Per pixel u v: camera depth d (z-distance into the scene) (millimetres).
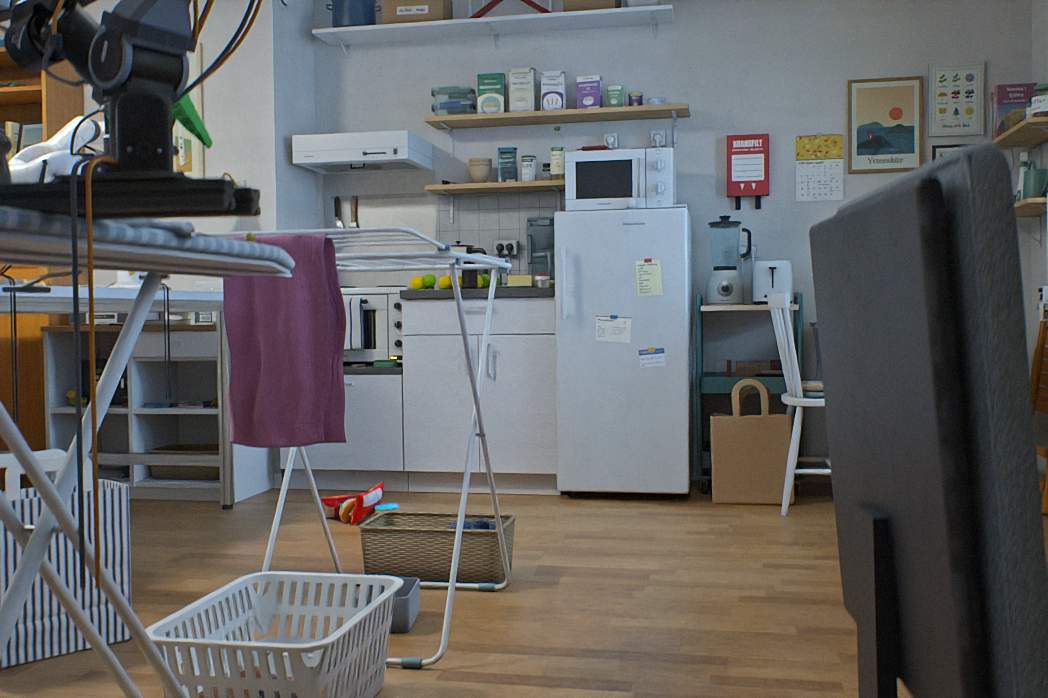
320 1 5239
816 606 2795
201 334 4461
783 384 4415
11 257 1353
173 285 4915
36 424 4739
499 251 5021
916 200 685
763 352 4863
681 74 4899
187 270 1780
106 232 1184
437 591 2992
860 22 4734
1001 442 665
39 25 1184
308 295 2153
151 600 2933
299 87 5072
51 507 1303
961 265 683
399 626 2598
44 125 4697
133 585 3100
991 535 682
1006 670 681
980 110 4630
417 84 5152
